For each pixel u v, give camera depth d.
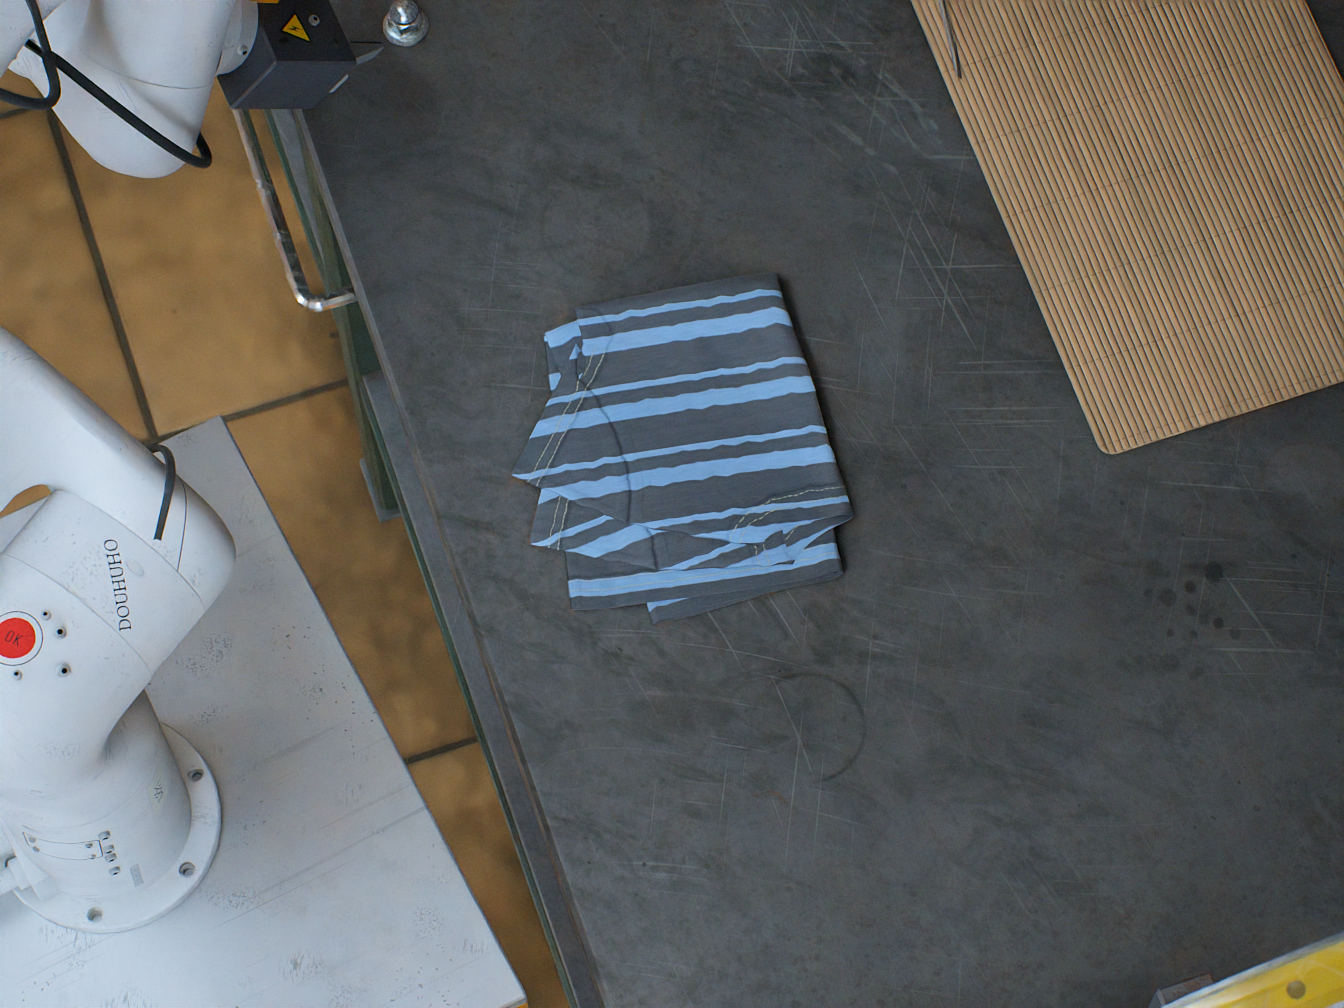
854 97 2.221
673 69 2.229
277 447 3.094
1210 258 2.176
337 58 2.133
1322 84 2.219
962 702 2.079
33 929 2.006
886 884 2.040
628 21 2.241
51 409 1.744
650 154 2.208
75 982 1.995
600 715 2.077
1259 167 2.198
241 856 2.021
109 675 1.752
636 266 2.180
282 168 3.191
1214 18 2.236
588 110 2.219
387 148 2.210
